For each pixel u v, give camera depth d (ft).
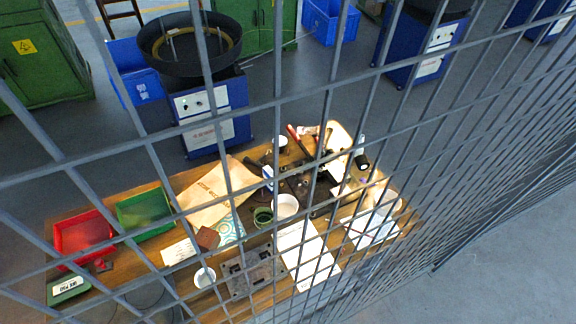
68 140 7.737
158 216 3.461
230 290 2.942
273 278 1.762
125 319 2.783
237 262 3.121
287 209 3.550
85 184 0.686
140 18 10.888
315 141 3.939
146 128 8.084
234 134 7.369
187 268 3.101
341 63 10.321
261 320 4.304
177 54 6.120
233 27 6.521
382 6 11.614
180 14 6.587
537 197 5.361
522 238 6.289
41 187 6.802
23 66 7.451
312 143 4.275
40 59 7.509
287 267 3.133
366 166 3.940
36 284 5.466
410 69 8.817
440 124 1.336
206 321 2.793
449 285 5.636
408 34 8.466
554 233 6.382
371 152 7.730
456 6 7.519
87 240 3.254
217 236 3.151
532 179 3.398
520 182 3.422
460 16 8.263
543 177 3.416
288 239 3.332
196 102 6.198
